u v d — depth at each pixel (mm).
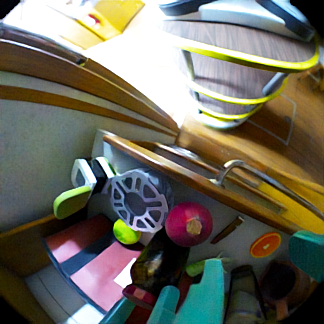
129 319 56
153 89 1131
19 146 121
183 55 232
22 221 139
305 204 82
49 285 120
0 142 78
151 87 1138
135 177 181
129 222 202
